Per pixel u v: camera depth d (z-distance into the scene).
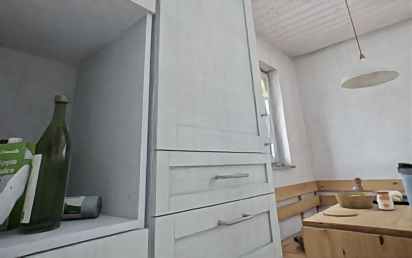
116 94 0.792
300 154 2.673
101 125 0.816
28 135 0.903
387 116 2.450
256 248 0.847
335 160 2.677
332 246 1.118
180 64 0.809
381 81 1.761
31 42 0.897
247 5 1.297
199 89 0.846
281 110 2.650
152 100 0.706
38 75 0.979
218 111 0.891
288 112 2.724
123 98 0.754
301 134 2.836
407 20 2.518
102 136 0.793
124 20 0.800
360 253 1.045
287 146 2.515
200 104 0.829
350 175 2.550
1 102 0.870
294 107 2.889
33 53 0.976
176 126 0.715
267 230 0.922
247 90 1.081
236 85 1.026
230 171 0.853
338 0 2.178
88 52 0.992
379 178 2.382
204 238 0.692
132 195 0.613
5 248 0.403
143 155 0.633
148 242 0.585
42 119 0.949
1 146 0.601
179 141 0.709
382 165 2.389
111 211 0.661
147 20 0.767
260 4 2.181
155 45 0.765
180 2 0.895
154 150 0.661
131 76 0.751
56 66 1.038
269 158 1.054
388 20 2.534
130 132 0.684
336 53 2.927
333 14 2.379
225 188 0.810
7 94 0.889
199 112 0.815
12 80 0.911
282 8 2.251
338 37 2.819
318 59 3.060
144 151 0.638
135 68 0.746
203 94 0.855
